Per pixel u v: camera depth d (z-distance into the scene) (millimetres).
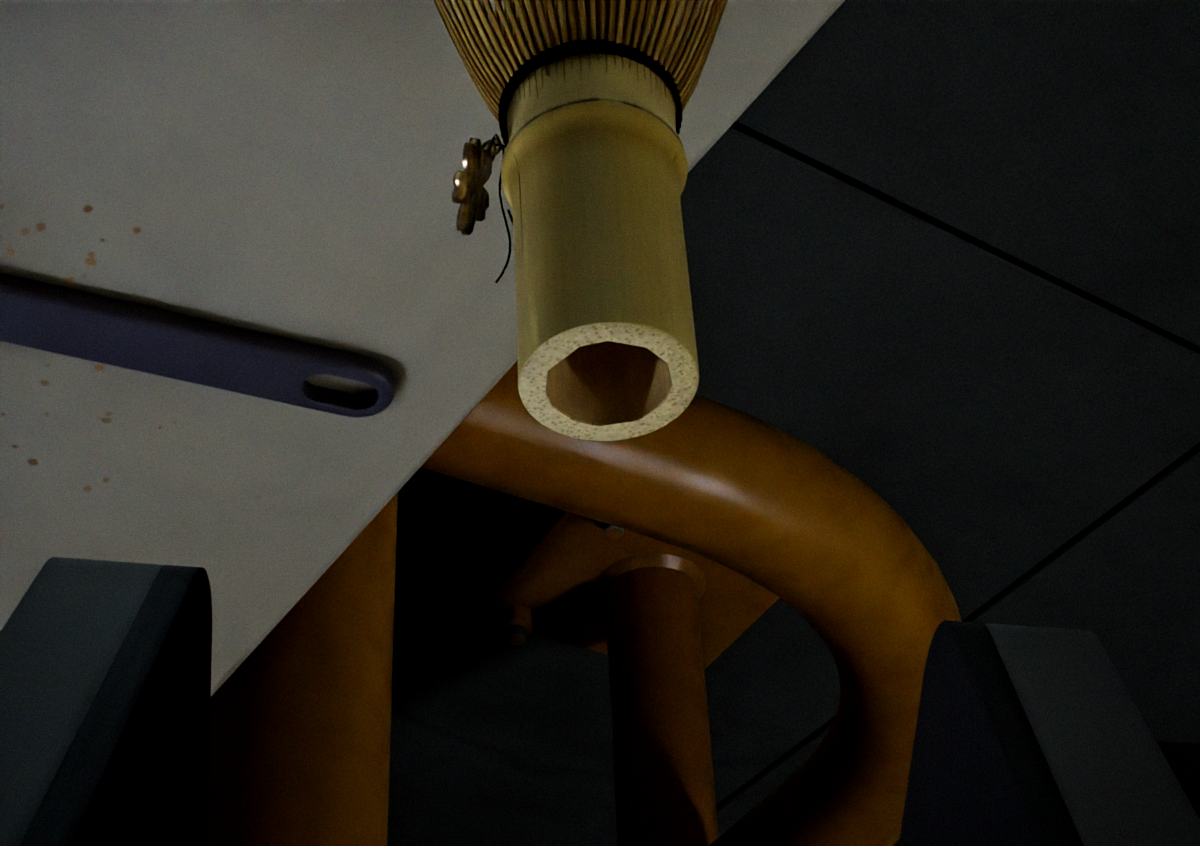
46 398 443
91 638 82
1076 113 1390
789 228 1460
